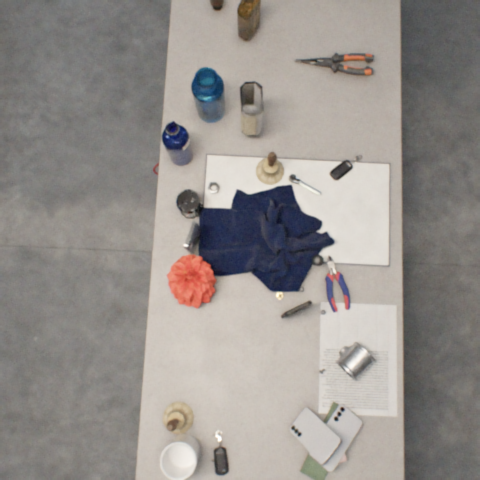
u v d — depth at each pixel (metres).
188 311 1.542
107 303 2.418
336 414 1.464
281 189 1.589
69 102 2.589
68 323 2.403
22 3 2.682
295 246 1.500
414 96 2.596
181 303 1.486
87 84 2.605
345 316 1.540
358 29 1.700
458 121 2.574
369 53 1.685
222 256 1.545
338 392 1.503
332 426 1.446
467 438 2.318
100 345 2.386
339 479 1.462
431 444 2.313
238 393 1.502
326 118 1.647
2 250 2.461
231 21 1.704
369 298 1.549
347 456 1.473
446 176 2.526
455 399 2.346
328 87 1.665
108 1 2.684
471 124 2.571
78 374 2.363
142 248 2.463
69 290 2.429
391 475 1.464
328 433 1.385
